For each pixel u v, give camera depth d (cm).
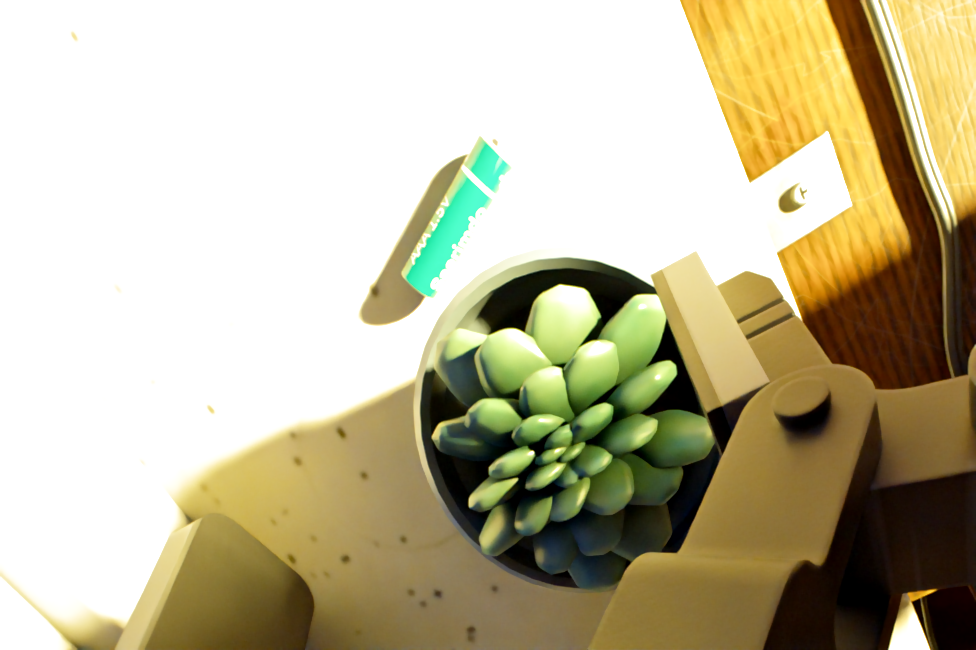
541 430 13.8
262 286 19.8
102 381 21.2
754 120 22.5
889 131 22.6
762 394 5.9
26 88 17.7
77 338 20.6
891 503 5.6
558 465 14.2
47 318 20.4
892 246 24.1
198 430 21.9
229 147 18.3
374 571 24.1
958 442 5.4
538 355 13.8
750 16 21.3
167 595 8.8
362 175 18.5
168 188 18.8
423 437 16.0
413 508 23.0
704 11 21.3
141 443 22.1
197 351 20.7
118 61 17.4
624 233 19.0
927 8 21.1
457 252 18.7
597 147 18.1
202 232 19.2
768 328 7.5
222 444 22.1
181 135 18.2
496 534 15.6
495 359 13.7
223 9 16.9
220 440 22.0
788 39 21.5
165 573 9.2
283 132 18.1
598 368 13.6
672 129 17.9
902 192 23.4
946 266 23.9
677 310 7.6
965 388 5.7
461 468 17.6
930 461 5.4
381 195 18.7
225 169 18.5
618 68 17.3
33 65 17.5
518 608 24.7
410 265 18.6
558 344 13.9
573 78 17.4
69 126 18.1
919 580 6.3
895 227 23.9
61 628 19.5
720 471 5.6
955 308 24.4
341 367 20.9
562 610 24.7
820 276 24.6
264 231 19.2
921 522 5.7
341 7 16.9
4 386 19.3
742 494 5.3
